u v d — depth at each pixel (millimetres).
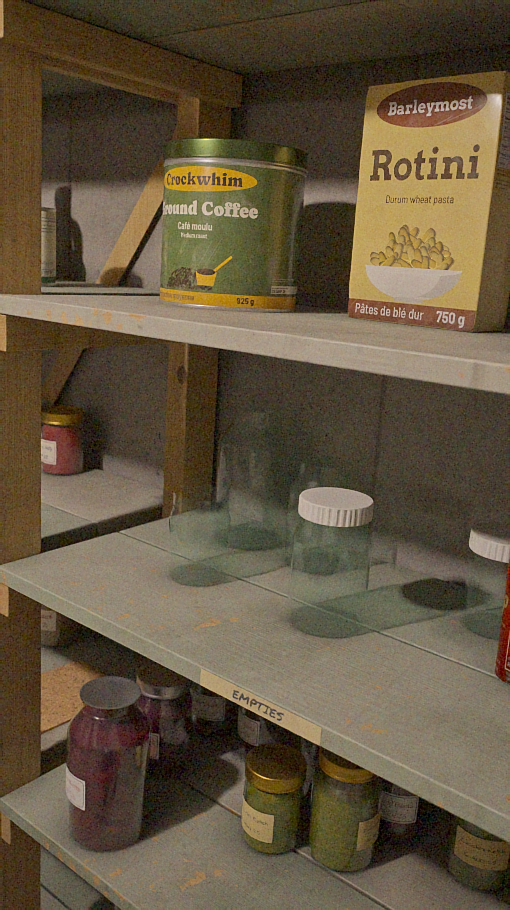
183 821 946
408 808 915
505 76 687
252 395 1104
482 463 904
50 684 1215
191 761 1059
